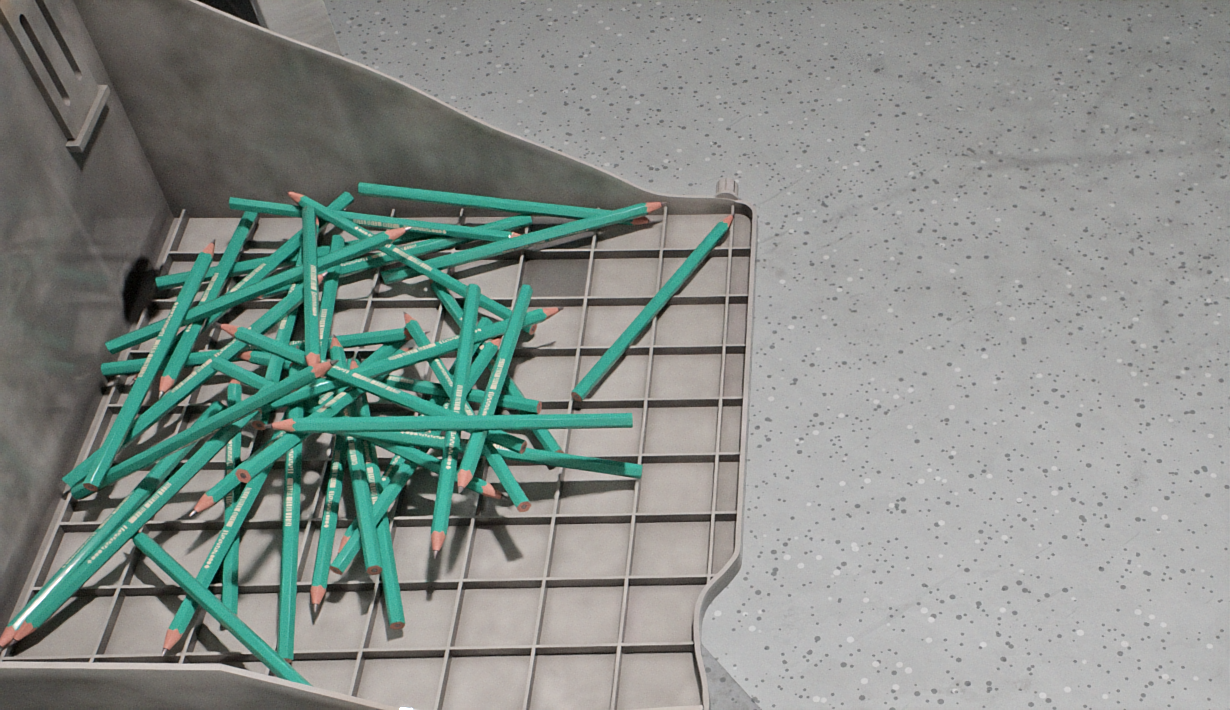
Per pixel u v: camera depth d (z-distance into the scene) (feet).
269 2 3.241
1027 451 2.701
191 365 2.777
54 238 2.673
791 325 2.910
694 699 2.386
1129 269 2.984
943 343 2.872
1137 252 3.014
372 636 2.474
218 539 2.516
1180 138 3.225
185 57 2.849
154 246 3.023
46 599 2.452
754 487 2.663
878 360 2.848
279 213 2.966
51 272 2.659
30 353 2.588
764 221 3.096
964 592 2.513
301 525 2.607
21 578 2.544
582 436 2.733
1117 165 3.177
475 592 2.524
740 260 3.013
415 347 2.878
